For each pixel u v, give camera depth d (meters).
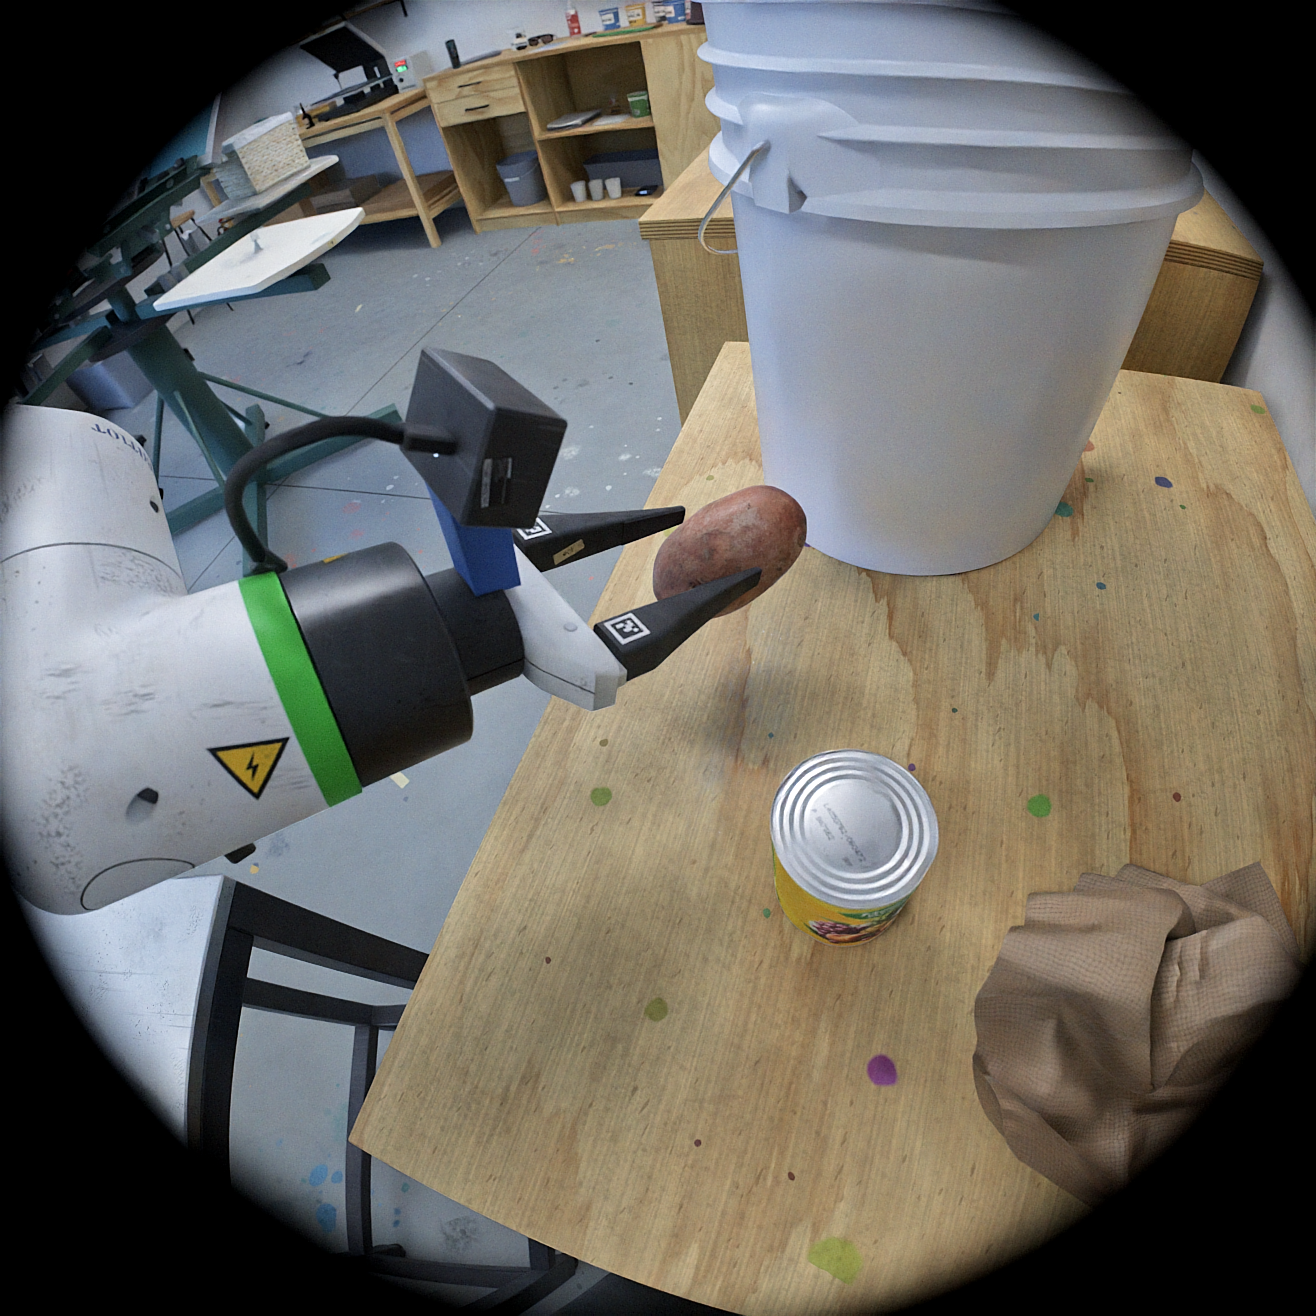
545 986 0.349
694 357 0.880
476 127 3.330
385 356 2.740
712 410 0.655
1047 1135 0.225
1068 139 0.224
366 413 2.446
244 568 1.823
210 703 0.197
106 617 0.199
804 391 0.397
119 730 0.181
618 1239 0.268
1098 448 0.540
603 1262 0.262
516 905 0.379
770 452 0.491
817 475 0.446
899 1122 0.284
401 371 2.617
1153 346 0.659
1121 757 0.374
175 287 1.329
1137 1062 0.241
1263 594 0.424
